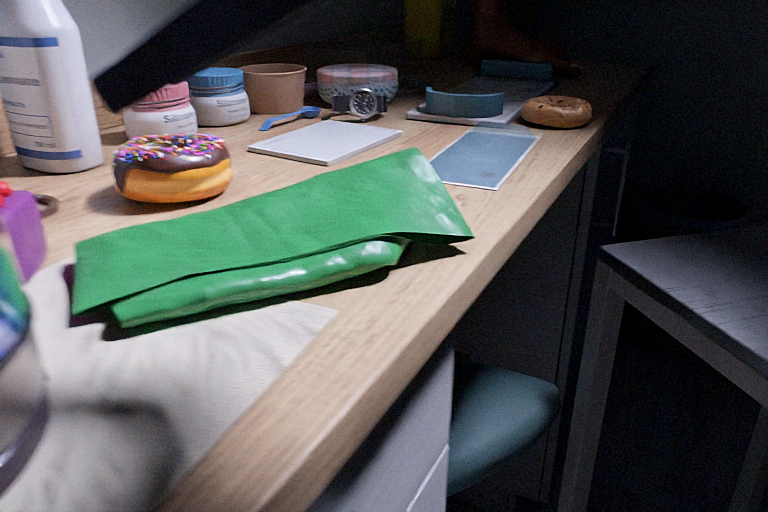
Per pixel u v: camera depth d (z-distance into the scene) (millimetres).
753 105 1832
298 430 280
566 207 1019
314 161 651
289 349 338
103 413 289
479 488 1345
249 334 351
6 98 603
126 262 396
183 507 240
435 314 378
